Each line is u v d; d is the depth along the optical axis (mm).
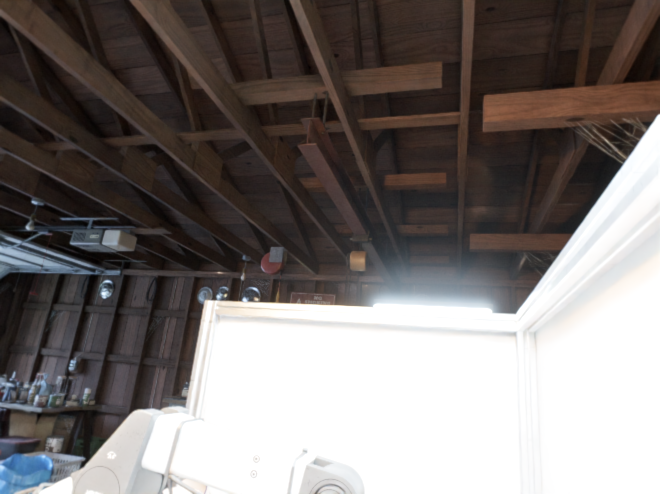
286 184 3114
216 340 1307
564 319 742
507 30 3048
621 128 3414
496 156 3930
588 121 1874
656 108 1763
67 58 2056
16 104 2448
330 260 5752
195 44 2005
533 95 1919
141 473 500
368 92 2263
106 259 6240
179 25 1888
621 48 1741
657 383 390
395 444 1087
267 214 5196
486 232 4773
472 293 5249
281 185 4582
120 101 2380
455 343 1120
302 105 3853
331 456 1120
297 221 5055
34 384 4975
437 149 3982
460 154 2500
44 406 4748
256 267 6096
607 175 3725
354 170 4373
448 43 3192
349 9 3120
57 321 6735
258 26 2643
